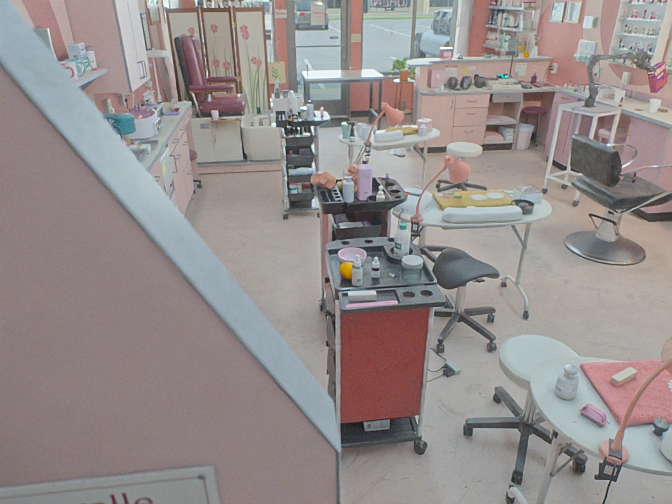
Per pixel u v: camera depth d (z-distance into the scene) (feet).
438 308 10.502
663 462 4.311
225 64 19.633
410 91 26.533
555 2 20.087
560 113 15.078
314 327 9.948
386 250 6.630
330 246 6.754
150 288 1.285
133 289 1.280
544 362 5.486
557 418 4.766
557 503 6.480
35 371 1.360
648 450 4.425
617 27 16.368
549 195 16.237
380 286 5.820
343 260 6.346
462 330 9.811
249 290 11.215
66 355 1.348
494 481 6.780
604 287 11.177
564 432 4.615
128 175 1.254
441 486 6.720
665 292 10.968
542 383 5.193
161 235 1.249
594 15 17.847
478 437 7.452
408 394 6.714
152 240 1.225
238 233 13.894
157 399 1.455
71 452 1.509
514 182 17.374
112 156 1.227
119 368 1.388
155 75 15.545
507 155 20.240
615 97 15.457
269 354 1.504
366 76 22.472
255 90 20.283
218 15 18.840
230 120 17.421
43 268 1.224
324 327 9.945
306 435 1.594
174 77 20.105
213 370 1.430
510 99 19.694
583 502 6.489
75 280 1.249
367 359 6.348
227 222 14.572
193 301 1.317
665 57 14.706
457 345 9.396
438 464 7.033
